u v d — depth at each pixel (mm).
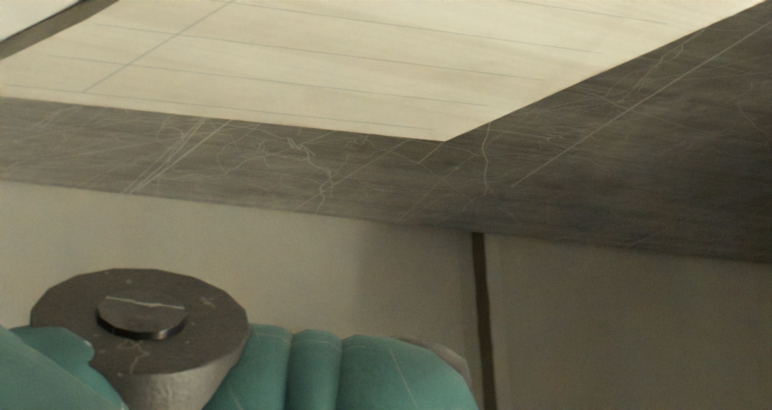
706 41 277
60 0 172
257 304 349
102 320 139
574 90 295
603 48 273
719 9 261
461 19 257
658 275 413
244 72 271
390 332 365
